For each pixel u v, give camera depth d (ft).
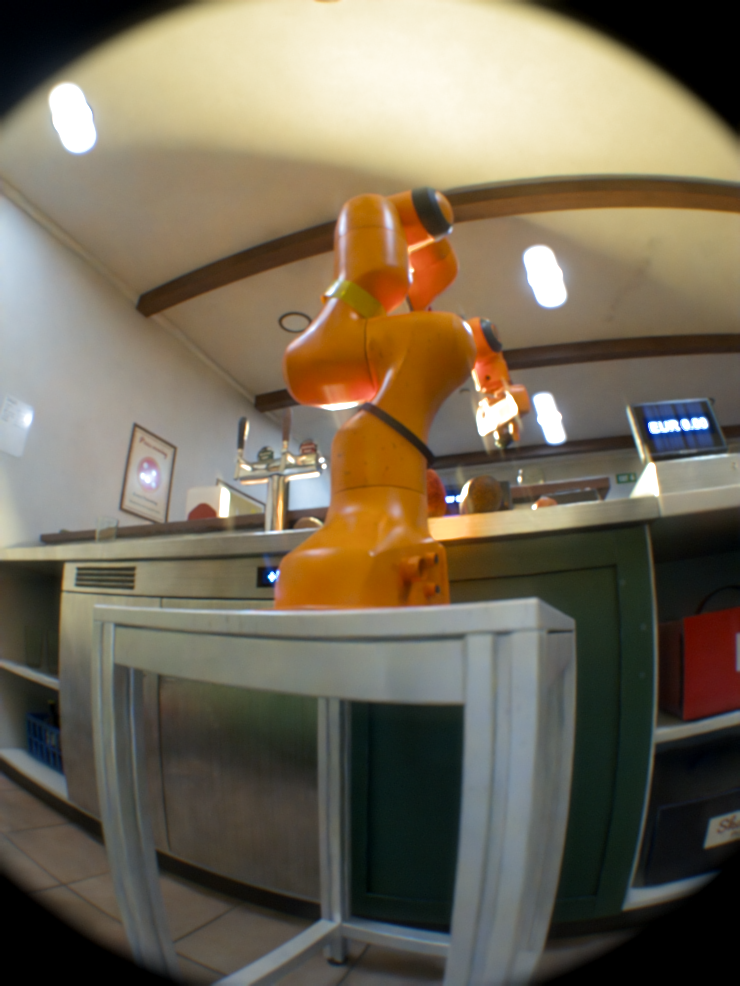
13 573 4.741
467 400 14.473
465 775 0.697
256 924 2.172
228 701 2.827
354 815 2.330
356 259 1.912
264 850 2.412
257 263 8.310
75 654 3.449
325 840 2.055
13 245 5.938
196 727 2.849
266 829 2.460
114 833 1.062
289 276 9.277
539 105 4.888
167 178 6.364
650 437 3.533
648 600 2.151
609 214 6.870
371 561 1.311
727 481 2.408
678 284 8.268
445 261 2.731
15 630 4.605
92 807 2.952
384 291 1.965
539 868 1.530
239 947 1.822
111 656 1.213
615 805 1.844
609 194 6.016
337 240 2.034
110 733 1.140
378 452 1.656
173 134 5.448
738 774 1.915
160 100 4.706
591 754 2.028
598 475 18.338
